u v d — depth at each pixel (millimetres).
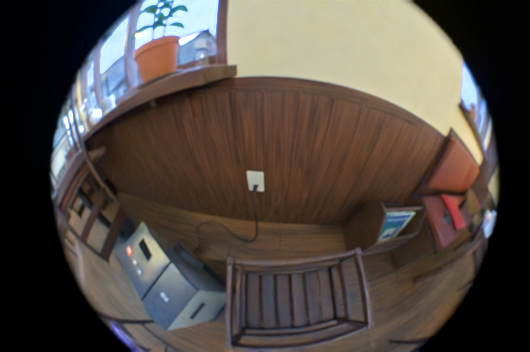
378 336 242
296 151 501
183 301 214
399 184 571
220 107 396
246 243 780
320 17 176
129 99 170
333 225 876
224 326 398
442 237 293
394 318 300
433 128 309
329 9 147
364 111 361
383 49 196
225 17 194
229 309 242
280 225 879
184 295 229
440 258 460
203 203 804
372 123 384
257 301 431
